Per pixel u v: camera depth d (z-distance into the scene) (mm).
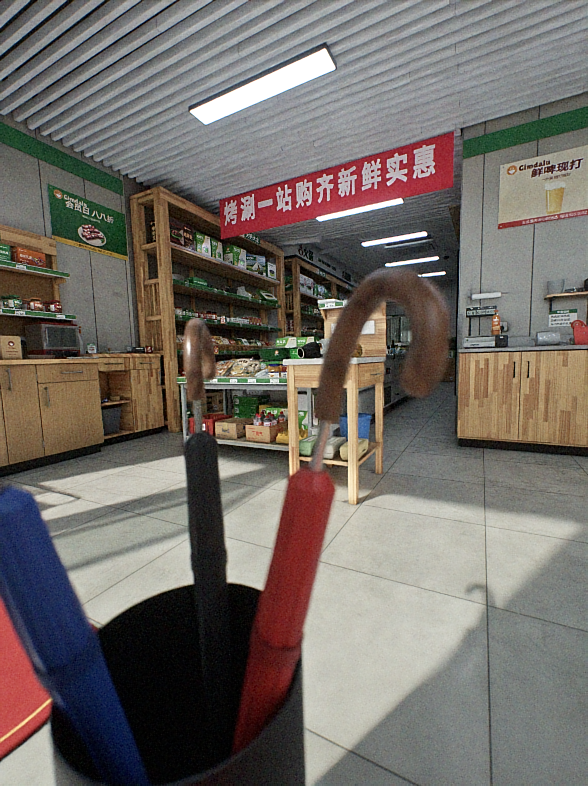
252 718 321
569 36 2360
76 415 2997
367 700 832
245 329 5683
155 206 3810
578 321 2618
